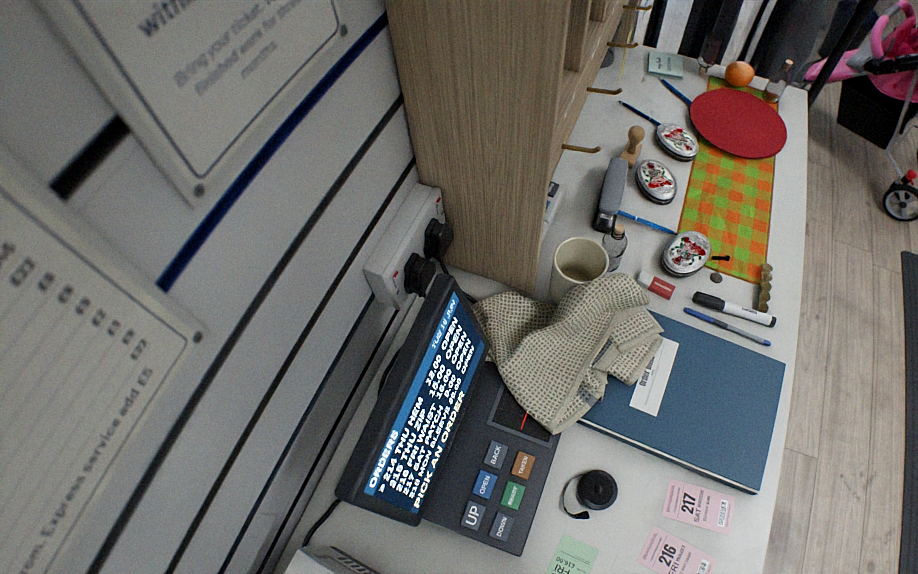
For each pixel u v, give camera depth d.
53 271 0.220
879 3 2.771
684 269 0.761
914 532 1.282
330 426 0.635
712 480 0.619
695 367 0.681
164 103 0.253
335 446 0.672
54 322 0.228
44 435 0.237
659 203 0.850
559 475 0.637
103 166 0.235
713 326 0.733
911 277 1.733
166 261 0.299
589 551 0.586
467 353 0.592
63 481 0.256
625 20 1.034
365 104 0.465
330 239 0.489
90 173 0.229
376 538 0.606
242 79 0.302
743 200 0.851
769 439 0.622
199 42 0.260
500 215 0.635
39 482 0.240
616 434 0.642
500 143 0.523
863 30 2.210
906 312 1.659
